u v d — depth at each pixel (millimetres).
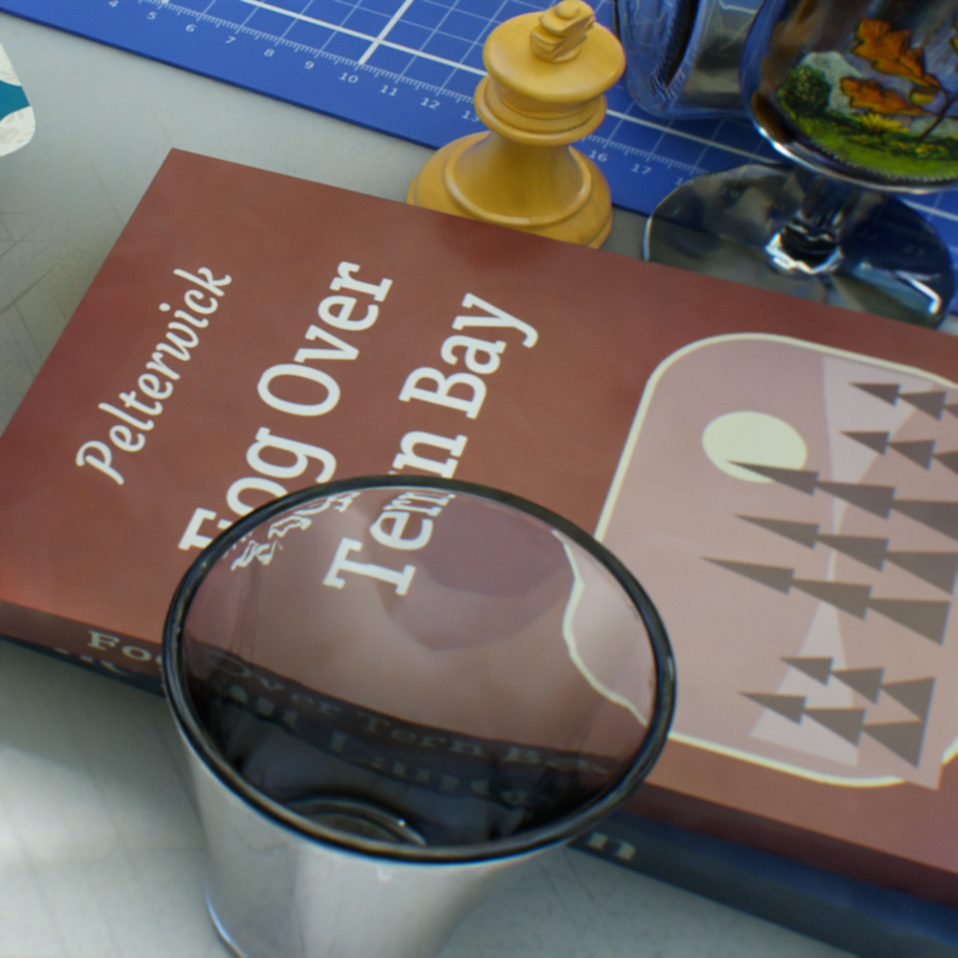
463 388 440
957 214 524
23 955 400
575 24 441
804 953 406
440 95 543
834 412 440
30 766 424
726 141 537
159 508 419
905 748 393
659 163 531
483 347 447
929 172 430
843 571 416
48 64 548
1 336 491
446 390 440
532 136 464
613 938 406
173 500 420
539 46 445
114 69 548
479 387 441
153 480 423
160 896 408
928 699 399
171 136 533
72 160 527
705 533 420
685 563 415
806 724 395
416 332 449
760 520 423
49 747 426
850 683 400
